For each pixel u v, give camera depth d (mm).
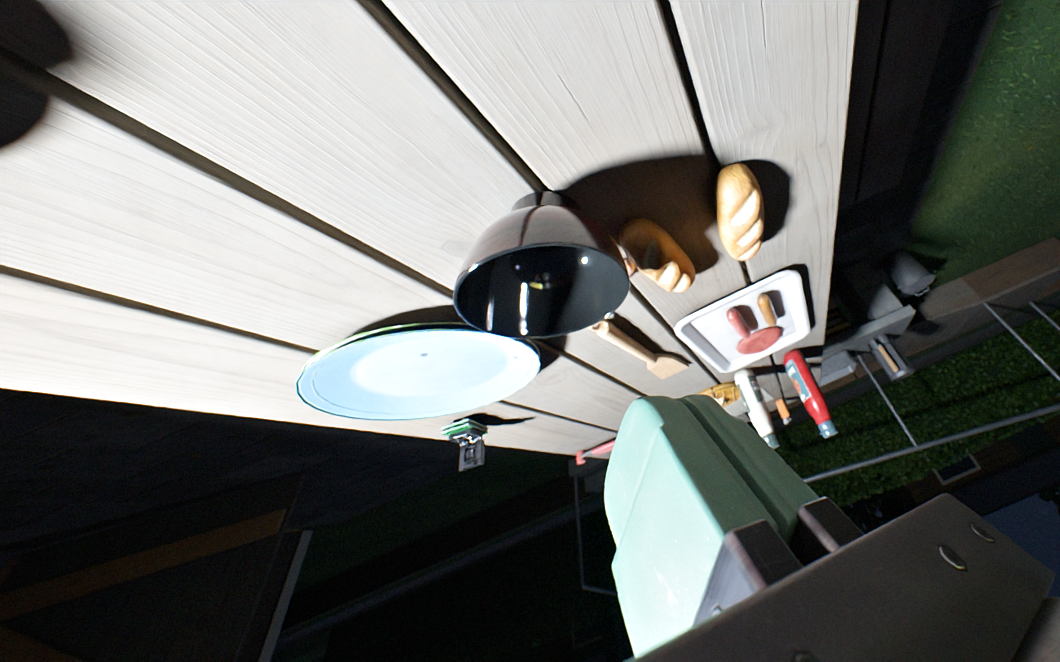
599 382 611
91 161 184
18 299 222
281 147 207
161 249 227
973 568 61
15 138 169
